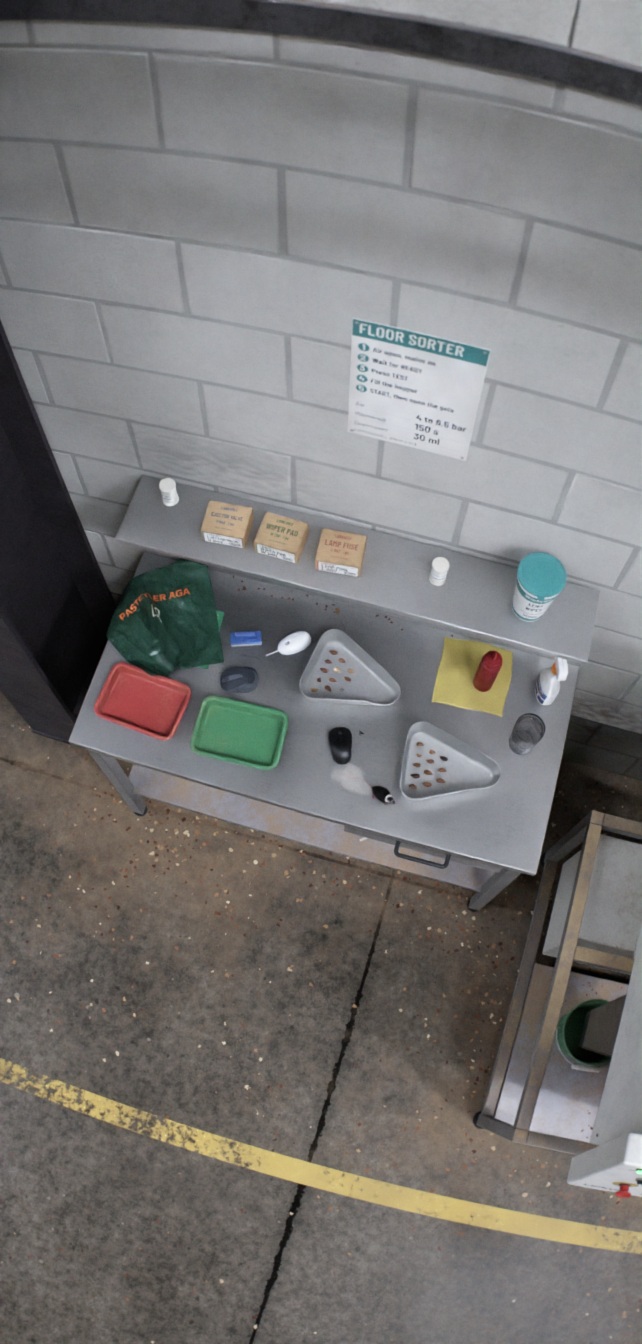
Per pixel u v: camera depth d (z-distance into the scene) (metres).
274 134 1.332
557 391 1.707
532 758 2.536
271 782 2.512
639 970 2.454
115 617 2.693
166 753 2.542
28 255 1.736
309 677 2.619
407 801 2.493
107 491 2.568
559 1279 2.719
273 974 3.143
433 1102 2.974
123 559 2.943
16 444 2.411
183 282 1.717
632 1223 2.787
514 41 1.052
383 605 2.284
